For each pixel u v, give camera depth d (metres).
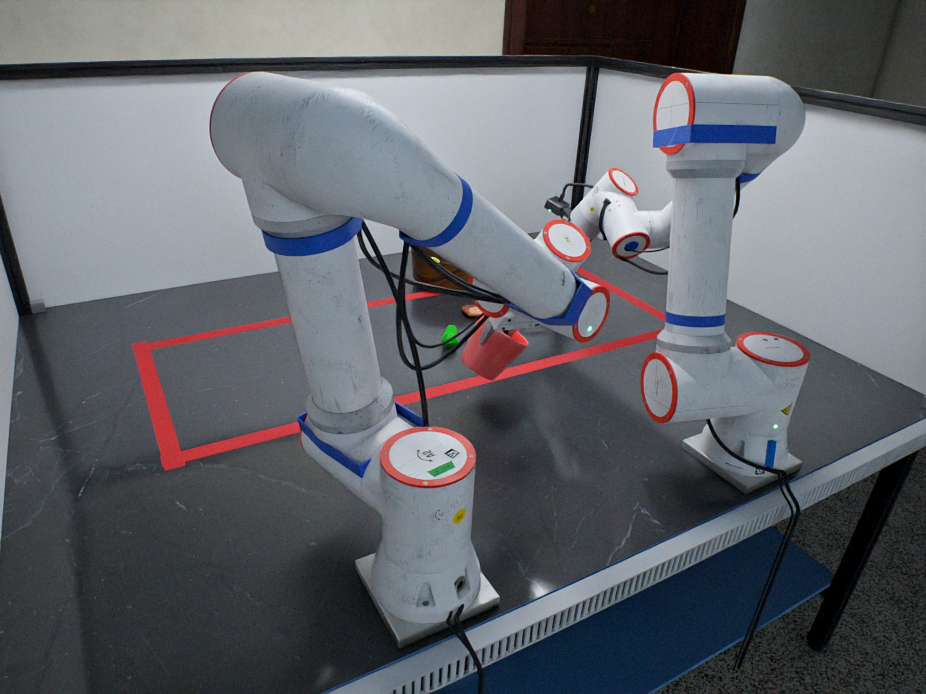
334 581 0.904
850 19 2.723
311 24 1.713
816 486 1.126
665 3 2.517
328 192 0.573
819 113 1.489
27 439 1.152
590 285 0.848
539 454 1.176
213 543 0.956
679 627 1.522
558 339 1.575
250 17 1.635
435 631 0.833
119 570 0.903
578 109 2.152
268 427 1.216
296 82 0.612
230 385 1.339
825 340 1.592
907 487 2.359
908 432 1.282
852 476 1.189
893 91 2.939
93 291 1.663
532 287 0.760
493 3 1.932
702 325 1.007
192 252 1.745
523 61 1.952
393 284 0.772
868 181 1.424
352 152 0.553
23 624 0.816
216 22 1.603
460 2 1.882
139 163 1.589
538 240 0.975
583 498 1.076
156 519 0.994
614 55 2.502
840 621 1.823
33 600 0.850
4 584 0.870
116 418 1.221
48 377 1.337
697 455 1.176
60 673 0.760
